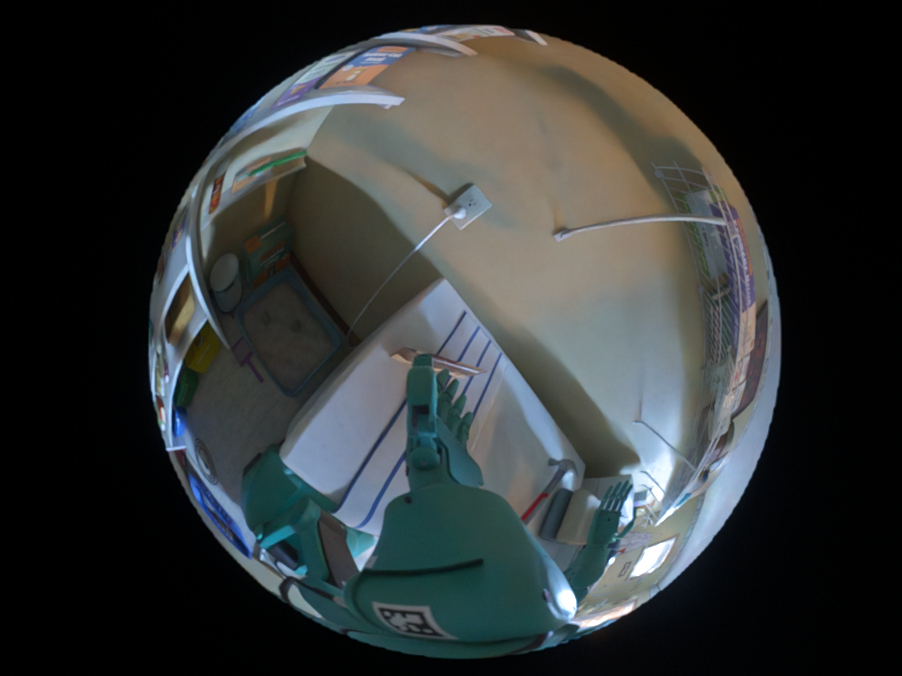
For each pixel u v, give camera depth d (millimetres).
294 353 868
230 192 211
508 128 318
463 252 590
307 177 572
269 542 188
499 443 528
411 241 630
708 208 122
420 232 598
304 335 927
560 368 699
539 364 728
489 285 624
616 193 319
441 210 529
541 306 595
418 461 124
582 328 577
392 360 404
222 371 563
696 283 310
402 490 328
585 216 394
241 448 529
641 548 956
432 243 608
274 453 469
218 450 380
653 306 429
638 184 271
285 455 220
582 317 557
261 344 745
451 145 393
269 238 657
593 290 497
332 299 1019
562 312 577
